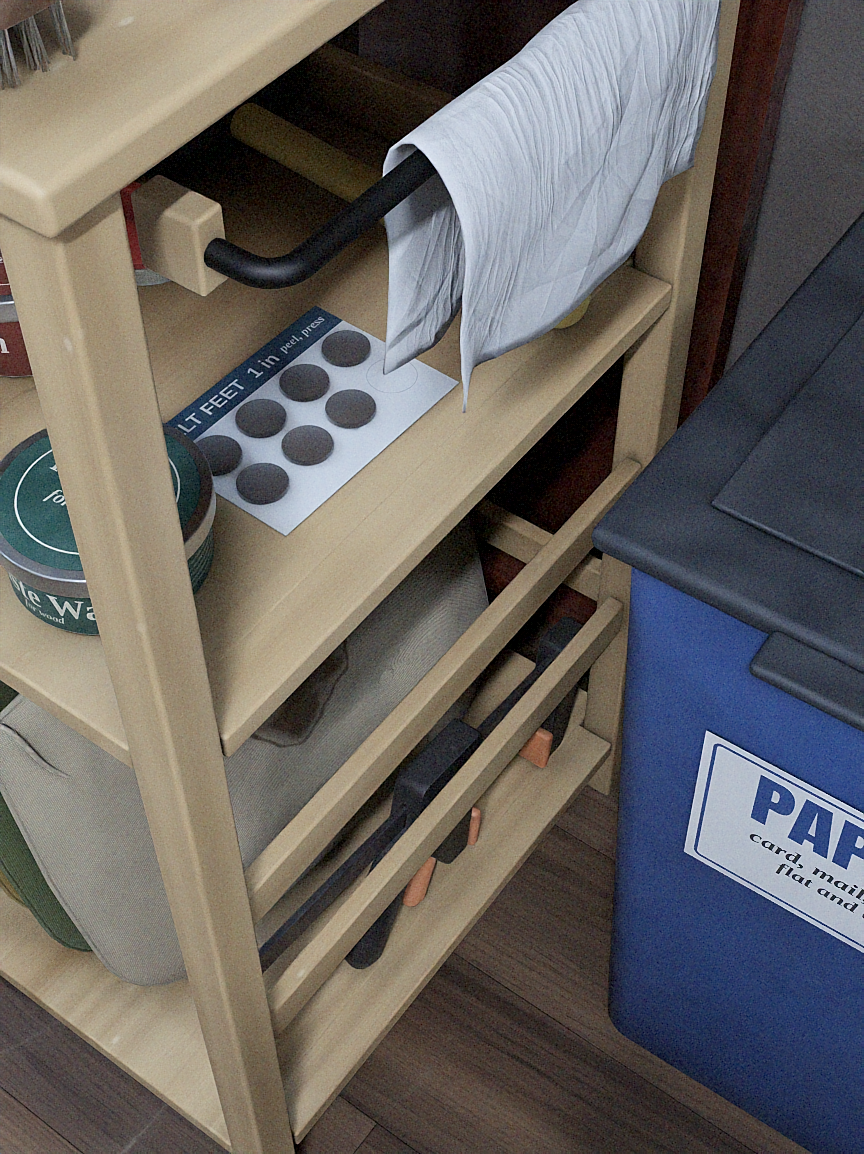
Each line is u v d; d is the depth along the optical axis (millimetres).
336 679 1060
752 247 1130
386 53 1117
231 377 829
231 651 719
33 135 456
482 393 821
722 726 802
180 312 863
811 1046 973
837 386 792
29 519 710
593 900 1200
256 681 708
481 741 1050
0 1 437
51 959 1091
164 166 916
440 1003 1149
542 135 580
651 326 908
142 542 567
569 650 1058
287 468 788
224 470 784
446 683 884
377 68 936
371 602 746
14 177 445
